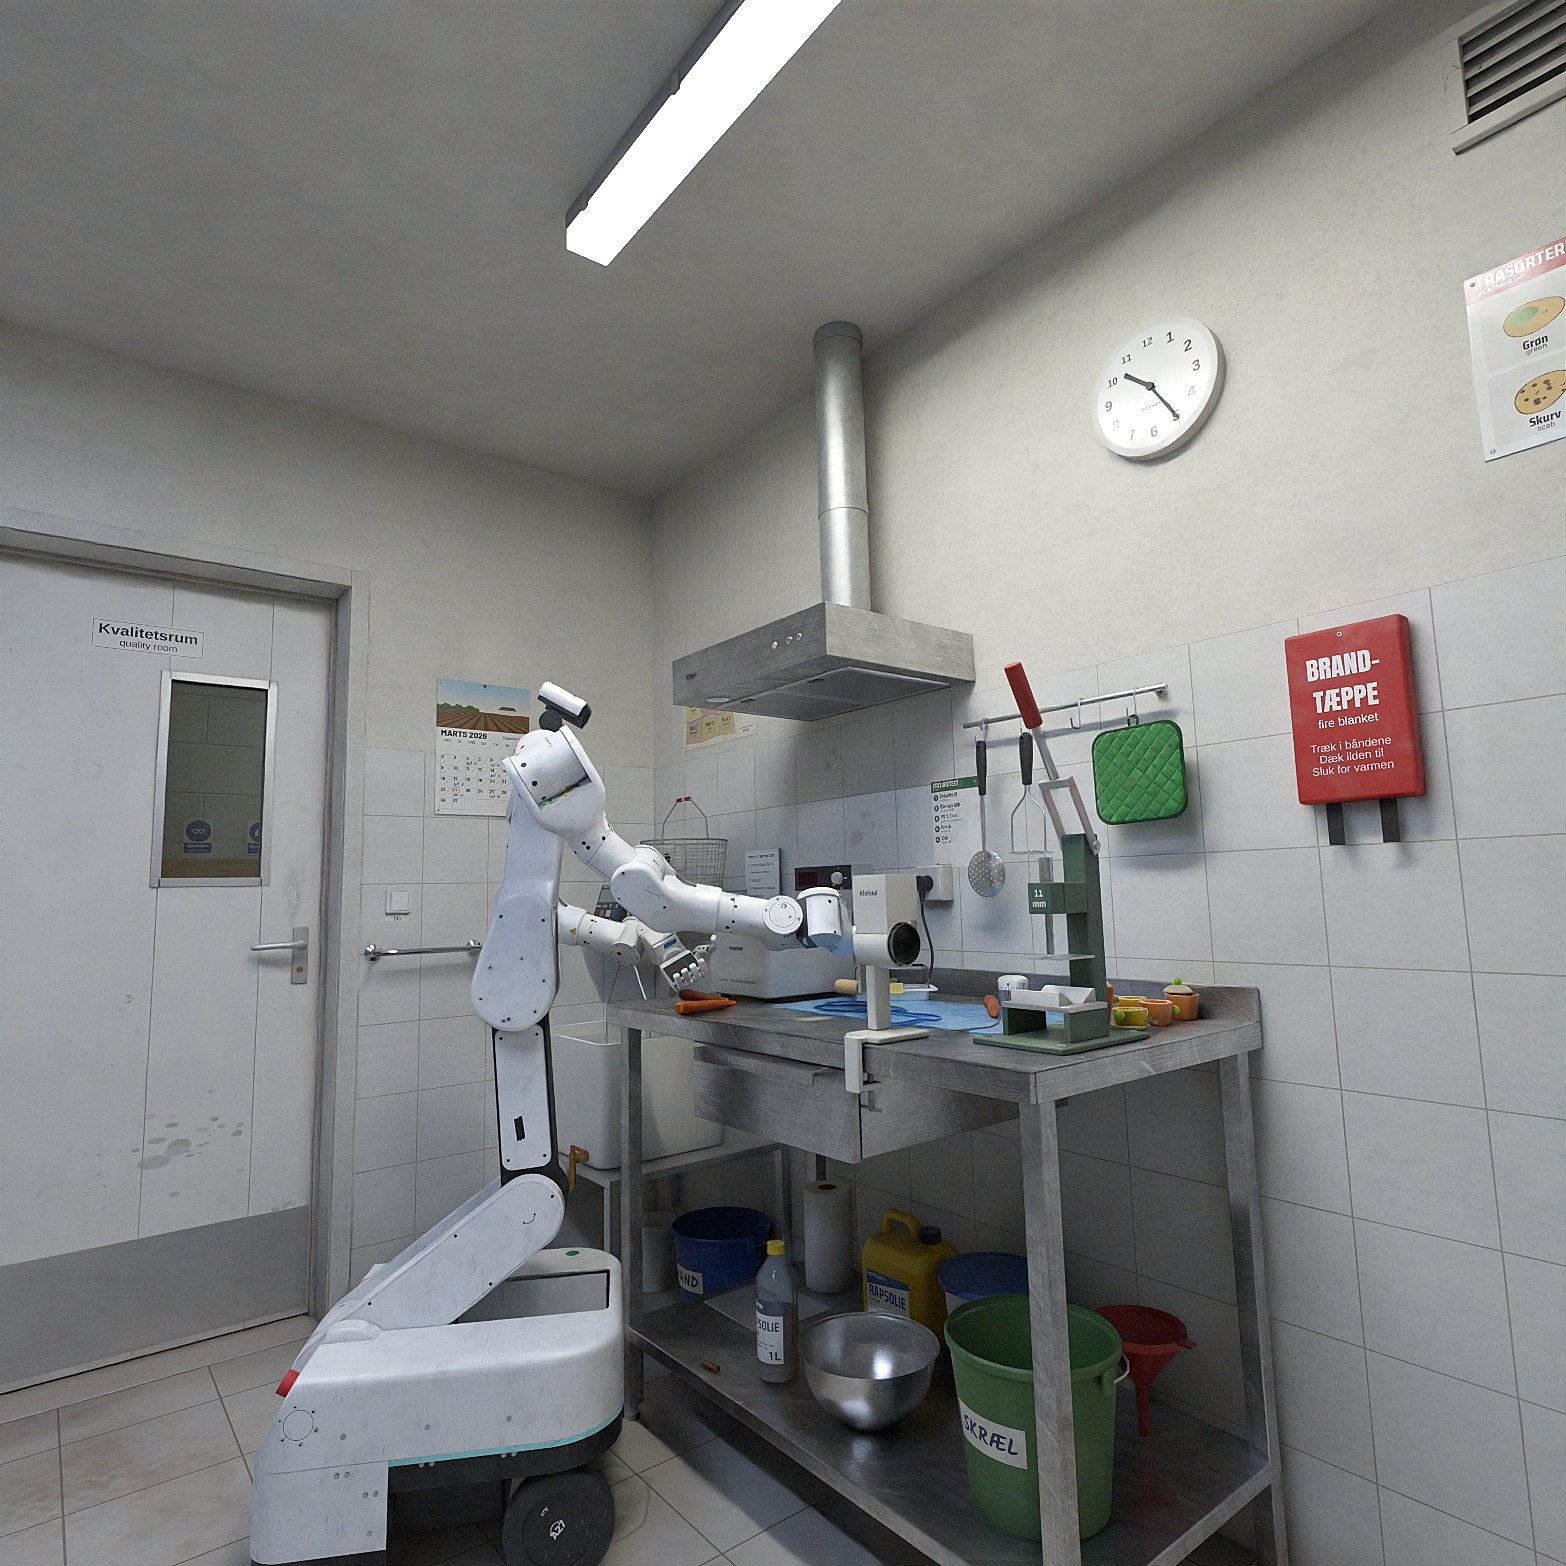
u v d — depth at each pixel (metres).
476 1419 1.564
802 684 2.167
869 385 2.566
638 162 1.771
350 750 2.724
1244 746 1.708
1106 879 1.913
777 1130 1.674
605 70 1.672
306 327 2.393
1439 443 1.492
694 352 2.545
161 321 2.355
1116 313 1.969
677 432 2.980
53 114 1.736
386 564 2.857
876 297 2.328
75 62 1.631
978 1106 1.720
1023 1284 1.783
